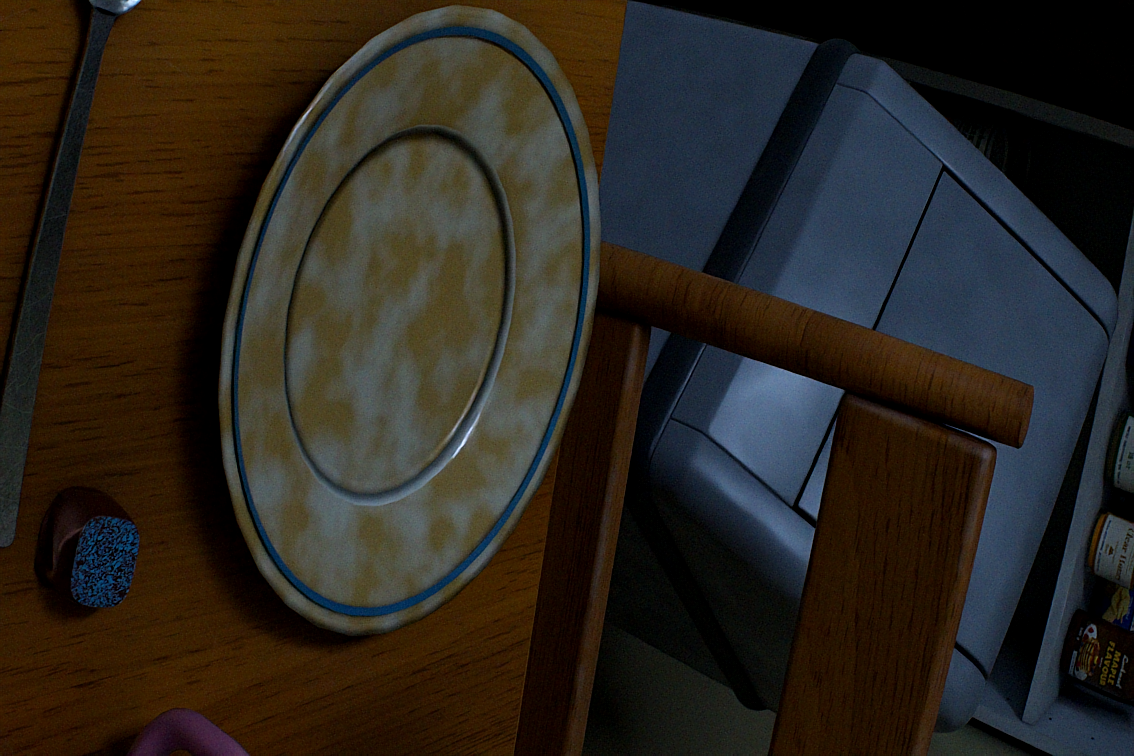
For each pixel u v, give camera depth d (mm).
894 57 1894
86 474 387
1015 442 626
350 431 474
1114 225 1680
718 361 898
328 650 498
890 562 661
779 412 893
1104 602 1625
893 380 652
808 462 891
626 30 1092
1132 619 1599
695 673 1584
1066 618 1517
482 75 471
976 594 905
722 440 879
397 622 495
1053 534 1764
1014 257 968
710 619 1018
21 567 372
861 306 925
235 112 402
